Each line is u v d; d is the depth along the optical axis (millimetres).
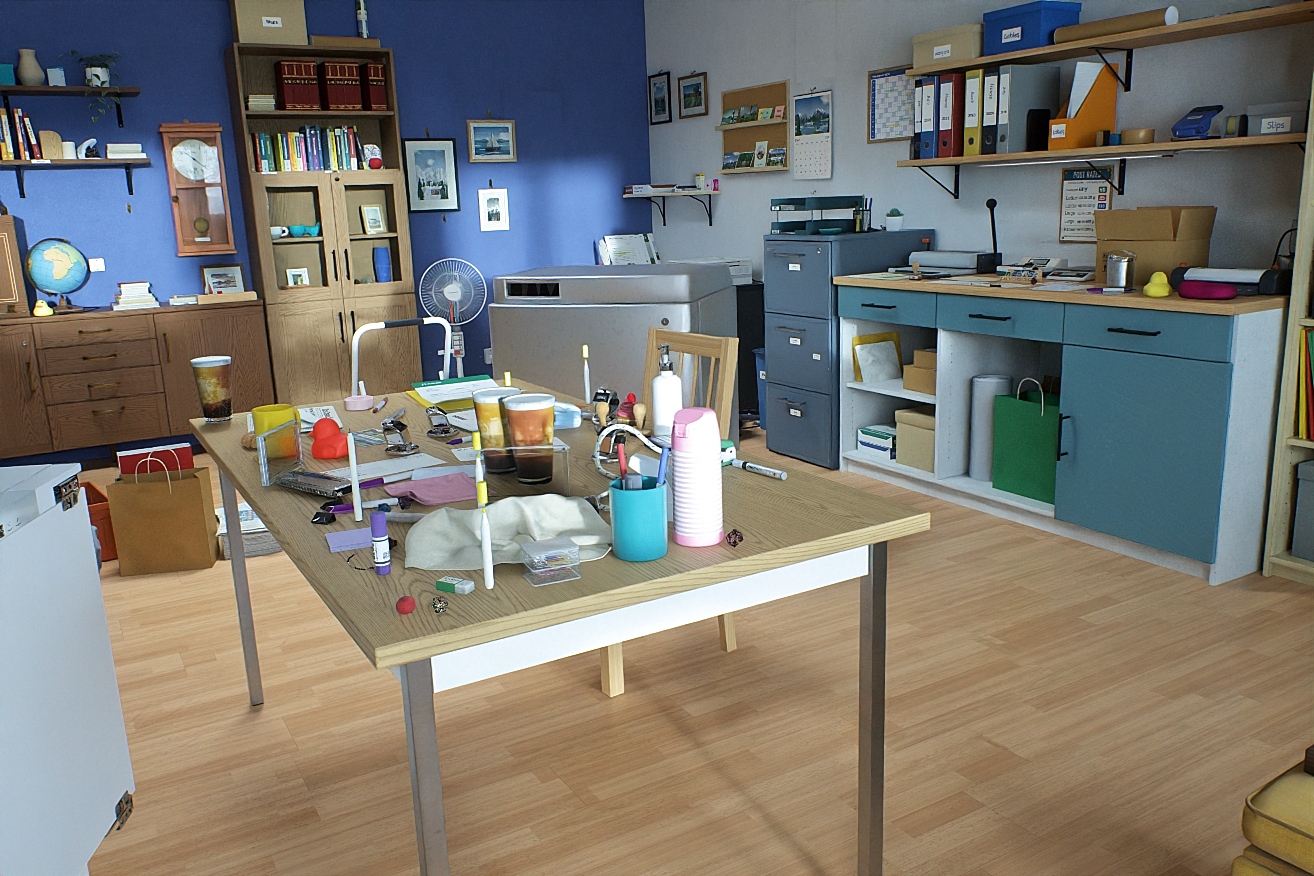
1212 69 3549
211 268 5568
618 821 2099
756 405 5813
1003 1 4241
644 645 2918
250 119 5534
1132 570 3335
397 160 5688
